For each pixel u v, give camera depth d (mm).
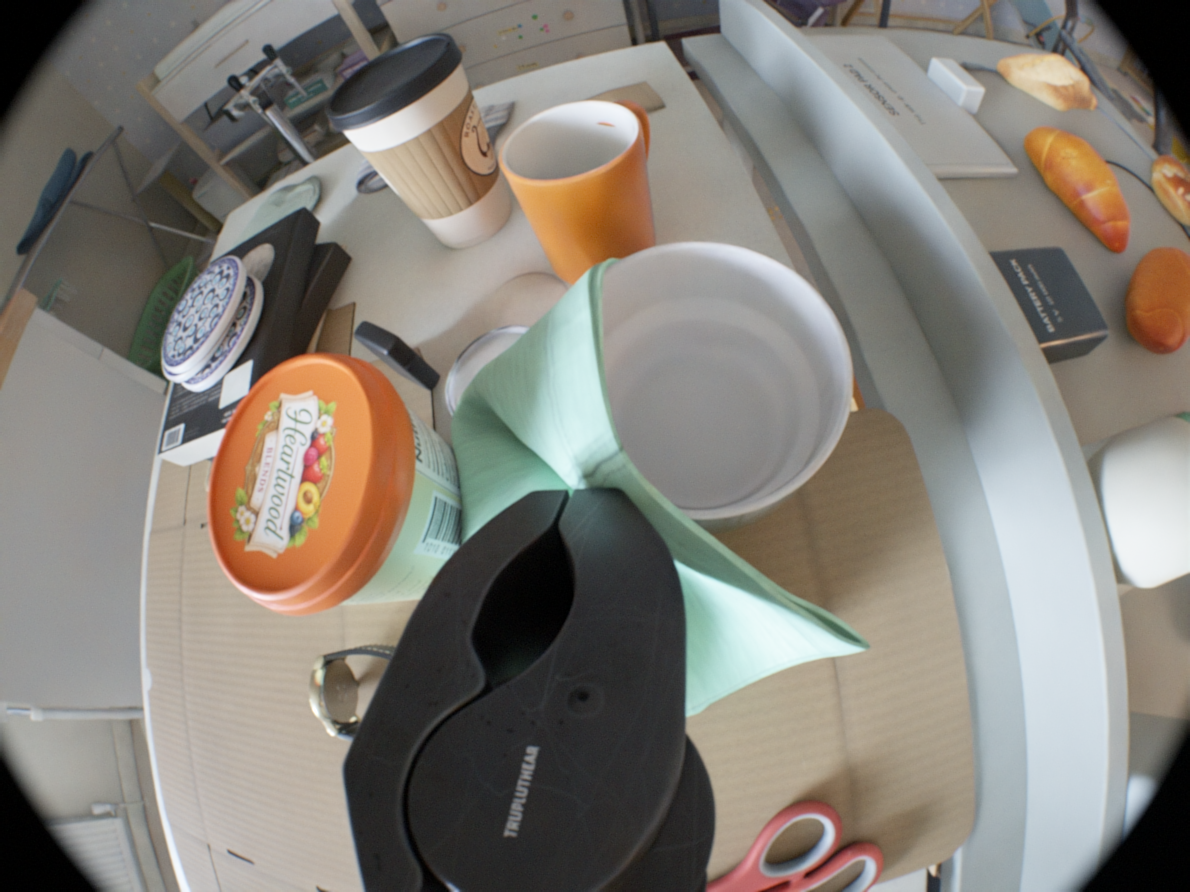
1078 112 270
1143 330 166
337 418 168
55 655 394
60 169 774
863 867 151
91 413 512
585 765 67
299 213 318
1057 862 92
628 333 232
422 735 74
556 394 170
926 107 291
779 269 180
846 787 172
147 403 628
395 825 58
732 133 473
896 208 230
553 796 63
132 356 1403
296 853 207
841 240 275
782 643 187
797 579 214
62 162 776
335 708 209
